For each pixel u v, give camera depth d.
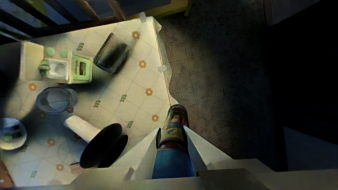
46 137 0.375
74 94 0.345
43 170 0.384
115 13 0.430
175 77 1.081
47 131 0.373
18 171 0.379
